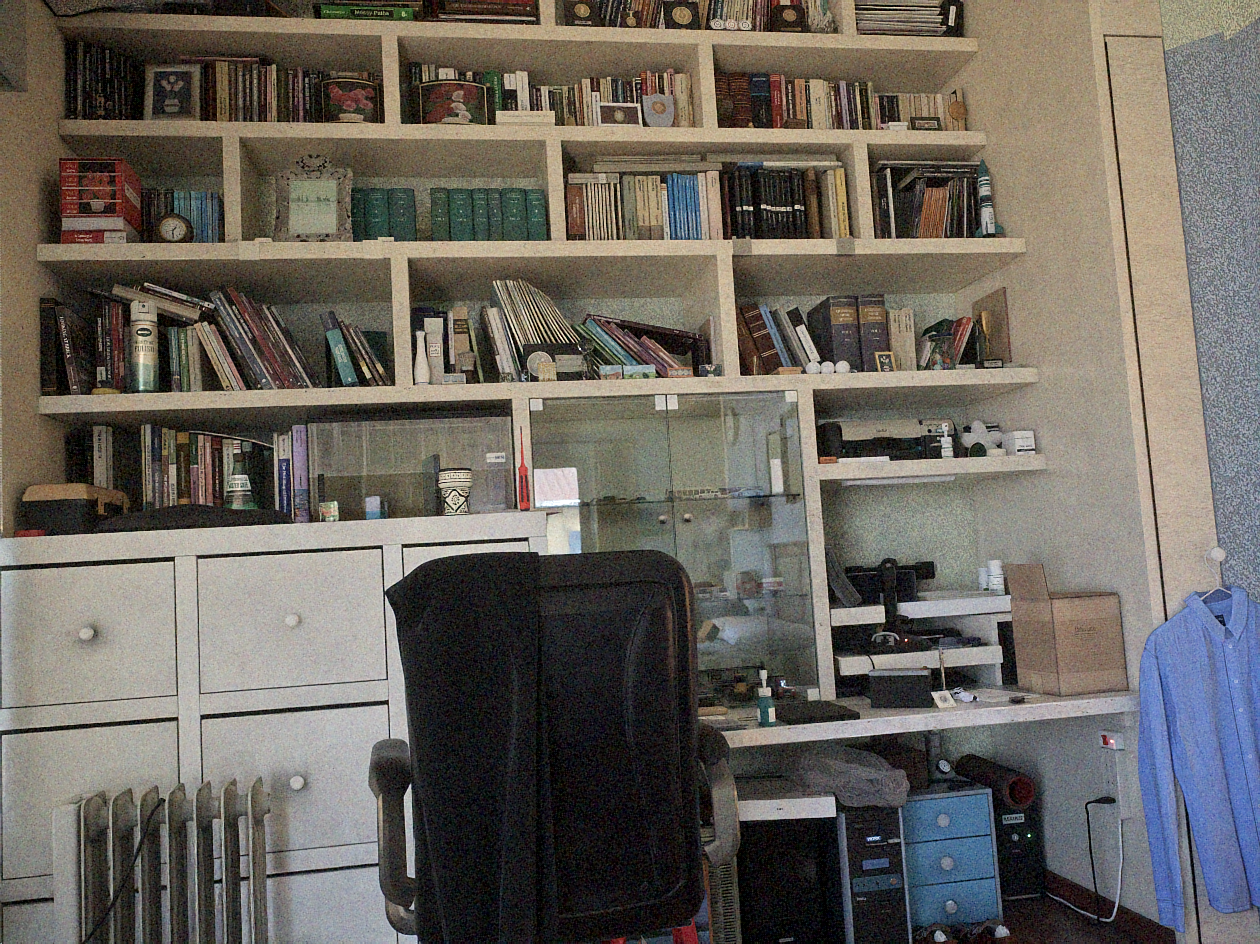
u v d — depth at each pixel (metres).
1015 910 3.006
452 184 3.326
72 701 2.248
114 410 2.655
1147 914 2.711
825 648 2.904
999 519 3.351
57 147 2.846
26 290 2.587
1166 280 2.742
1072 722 3.003
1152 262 2.740
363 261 2.829
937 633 3.140
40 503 2.450
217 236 2.911
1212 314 2.754
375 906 2.308
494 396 2.820
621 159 3.125
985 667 3.043
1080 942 2.737
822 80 3.354
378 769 1.793
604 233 3.106
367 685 2.352
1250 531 2.708
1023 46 3.097
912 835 2.908
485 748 1.701
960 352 3.313
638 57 3.255
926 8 3.357
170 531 2.314
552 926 1.670
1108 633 2.743
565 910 1.745
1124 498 2.728
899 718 2.540
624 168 3.119
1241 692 2.604
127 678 2.270
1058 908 3.002
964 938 2.722
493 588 1.715
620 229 3.107
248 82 3.046
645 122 3.240
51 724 2.236
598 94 3.227
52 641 2.253
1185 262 2.757
